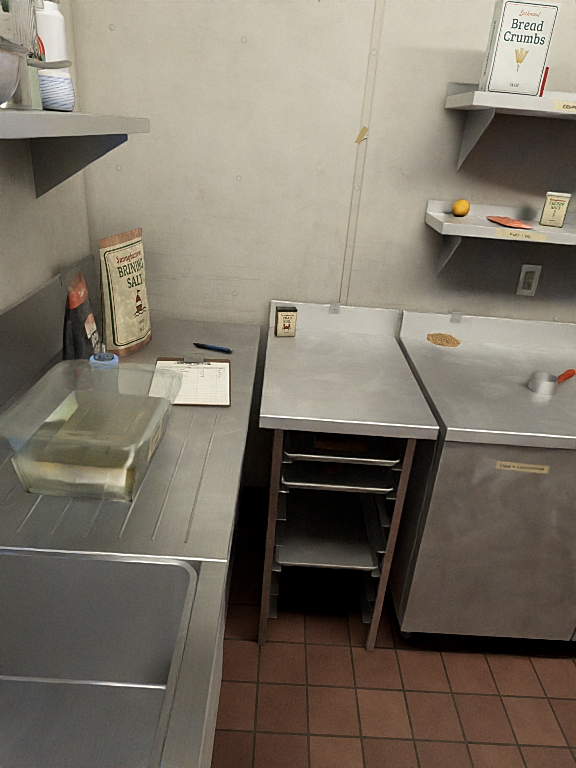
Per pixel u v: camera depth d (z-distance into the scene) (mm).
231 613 1966
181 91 1765
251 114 1793
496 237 1723
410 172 1869
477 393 1680
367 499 1913
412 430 1464
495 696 1754
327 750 1559
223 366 1697
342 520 1950
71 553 943
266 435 2304
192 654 784
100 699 1023
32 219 1507
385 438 1698
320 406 1517
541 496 1565
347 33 1699
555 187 1890
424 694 1740
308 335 2028
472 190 1893
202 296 2051
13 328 1409
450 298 2055
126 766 922
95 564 940
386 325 2083
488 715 1693
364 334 2088
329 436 1665
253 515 2467
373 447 1645
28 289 1513
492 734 1640
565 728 1675
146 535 997
